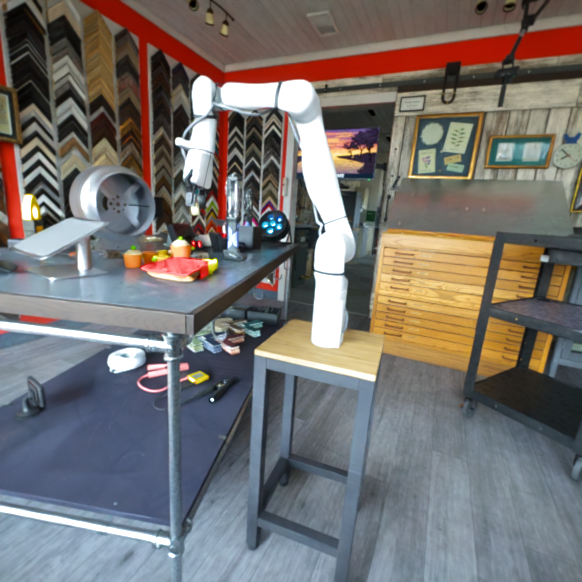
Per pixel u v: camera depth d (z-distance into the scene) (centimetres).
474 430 177.6
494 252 165.5
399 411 190.3
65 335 72.9
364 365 85.2
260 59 367.9
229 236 137.8
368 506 125.4
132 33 279.9
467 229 235.7
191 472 102.2
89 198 123.8
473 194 264.0
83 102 252.0
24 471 98.0
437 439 167.8
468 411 188.6
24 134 220.9
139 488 95.1
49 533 106.5
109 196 133.3
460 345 244.4
